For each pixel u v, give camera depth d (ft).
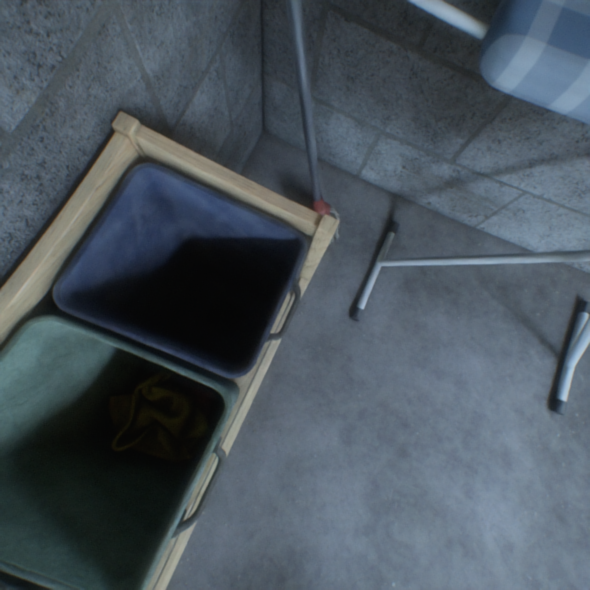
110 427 2.868
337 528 3.218
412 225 3.947
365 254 3.816
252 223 1.869
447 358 3.656
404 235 3.911
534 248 3.940
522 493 3.453
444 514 3.339
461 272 3.881
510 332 3.786
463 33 2.377
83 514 1.776
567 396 3.697
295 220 1.757
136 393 2.486
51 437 2.156
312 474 3.284
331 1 2.533
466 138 3.011
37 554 1.460
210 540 3.102
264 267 2.488
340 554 3.181
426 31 2.451
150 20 1.744
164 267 2.475
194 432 2.518
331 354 3.538
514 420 3.590
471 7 2.254
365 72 2.854
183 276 2.887
